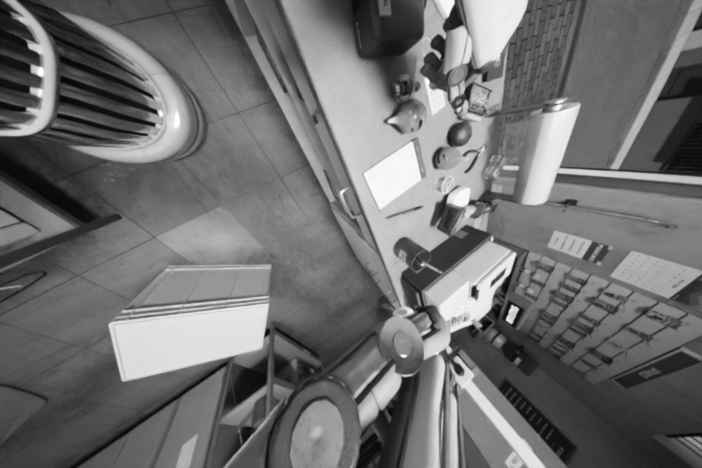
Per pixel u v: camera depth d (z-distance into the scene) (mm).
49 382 908
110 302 907
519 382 2302
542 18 1558
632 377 1346
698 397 1064
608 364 1409
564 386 2100
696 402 1084
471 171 518
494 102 445
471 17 130
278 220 1167
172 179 838
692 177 860
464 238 577
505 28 142
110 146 524
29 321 782
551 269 1443
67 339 878
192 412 1141
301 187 1152
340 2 226
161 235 903
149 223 861
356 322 2100
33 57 277
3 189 515
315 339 1860
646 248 959
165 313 723
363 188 362
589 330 1422
